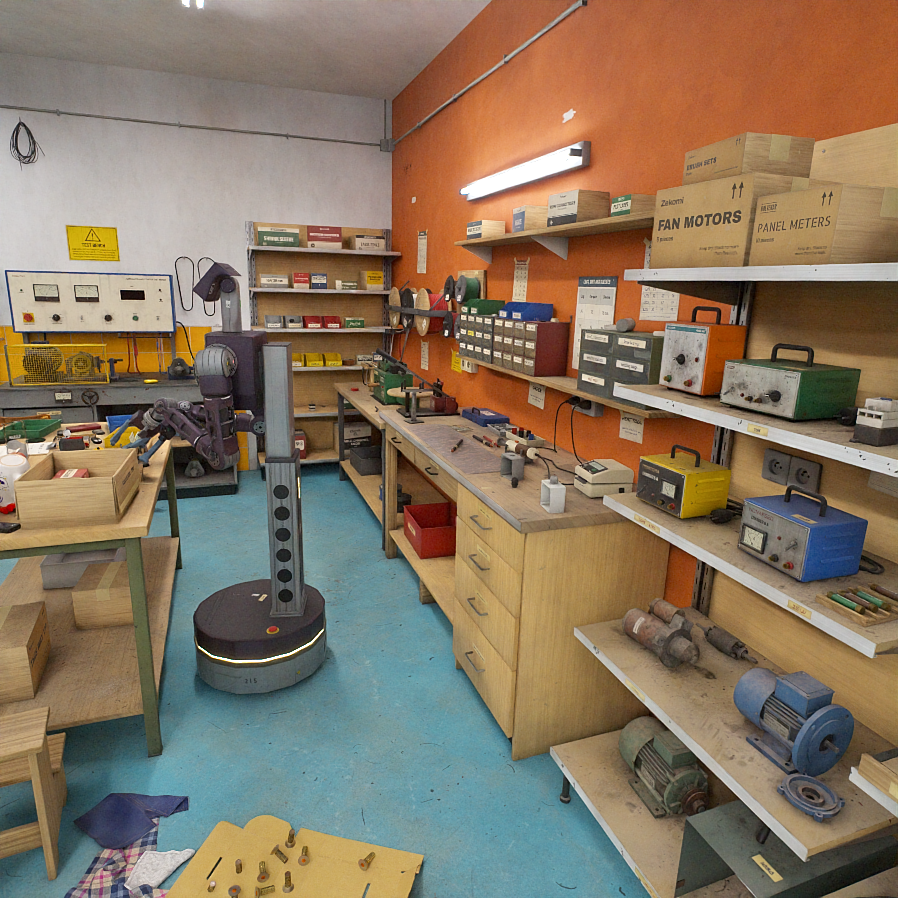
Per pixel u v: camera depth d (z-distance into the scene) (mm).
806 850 1131
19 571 2985
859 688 1493
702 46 1880
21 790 1953
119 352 4774
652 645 1687
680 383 1589
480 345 3192
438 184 4110
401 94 4754
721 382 1530
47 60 4207
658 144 2090
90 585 2514
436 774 2061
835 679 1552
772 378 1289
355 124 4952
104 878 1637
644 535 2079
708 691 1576
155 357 4867
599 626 1867
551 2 2665
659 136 2083
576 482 2200
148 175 4564
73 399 4146
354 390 4588
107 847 1747
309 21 3521
